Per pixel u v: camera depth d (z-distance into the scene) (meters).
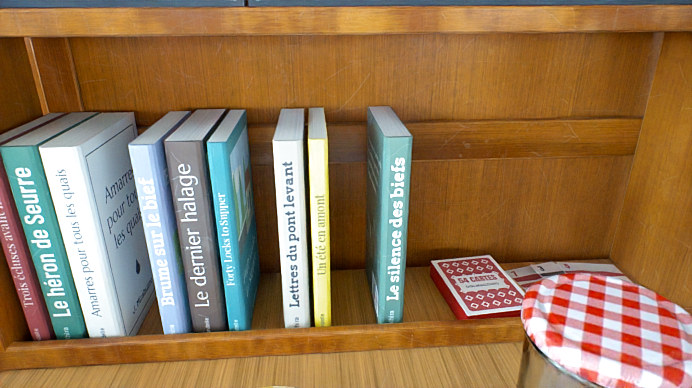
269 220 0.484
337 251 0.504
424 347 0.384
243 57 0.421
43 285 0.354
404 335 0.377
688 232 0.405
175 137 0.335
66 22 0.268
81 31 0.270
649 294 0.253
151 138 0.333
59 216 0.331
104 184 0.351
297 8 0.274
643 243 0.461
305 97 0.438
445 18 0.282
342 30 0.280
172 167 0.329
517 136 0.457
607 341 0.217
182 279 0.375
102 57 0.412
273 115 0.443
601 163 0.487
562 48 0.438
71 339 0.365
